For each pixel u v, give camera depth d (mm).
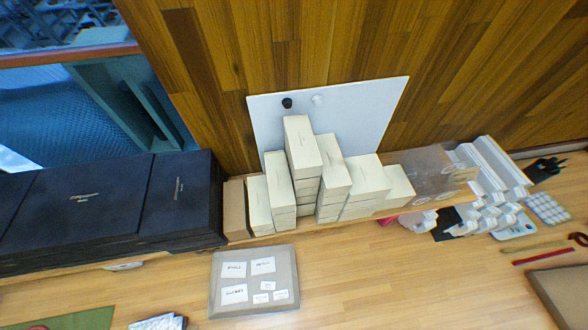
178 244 475
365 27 356
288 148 429
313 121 503
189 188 466
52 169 502
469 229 657
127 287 738
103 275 760
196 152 519
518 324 657
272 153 541
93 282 749
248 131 508
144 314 695
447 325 660
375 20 349
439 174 634
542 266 741
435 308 684
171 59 346
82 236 415
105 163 508
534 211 842
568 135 799
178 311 697
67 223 430
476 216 637
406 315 676
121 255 512
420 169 645
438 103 537
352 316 678
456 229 719
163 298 718
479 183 643
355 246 792
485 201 632
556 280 716
